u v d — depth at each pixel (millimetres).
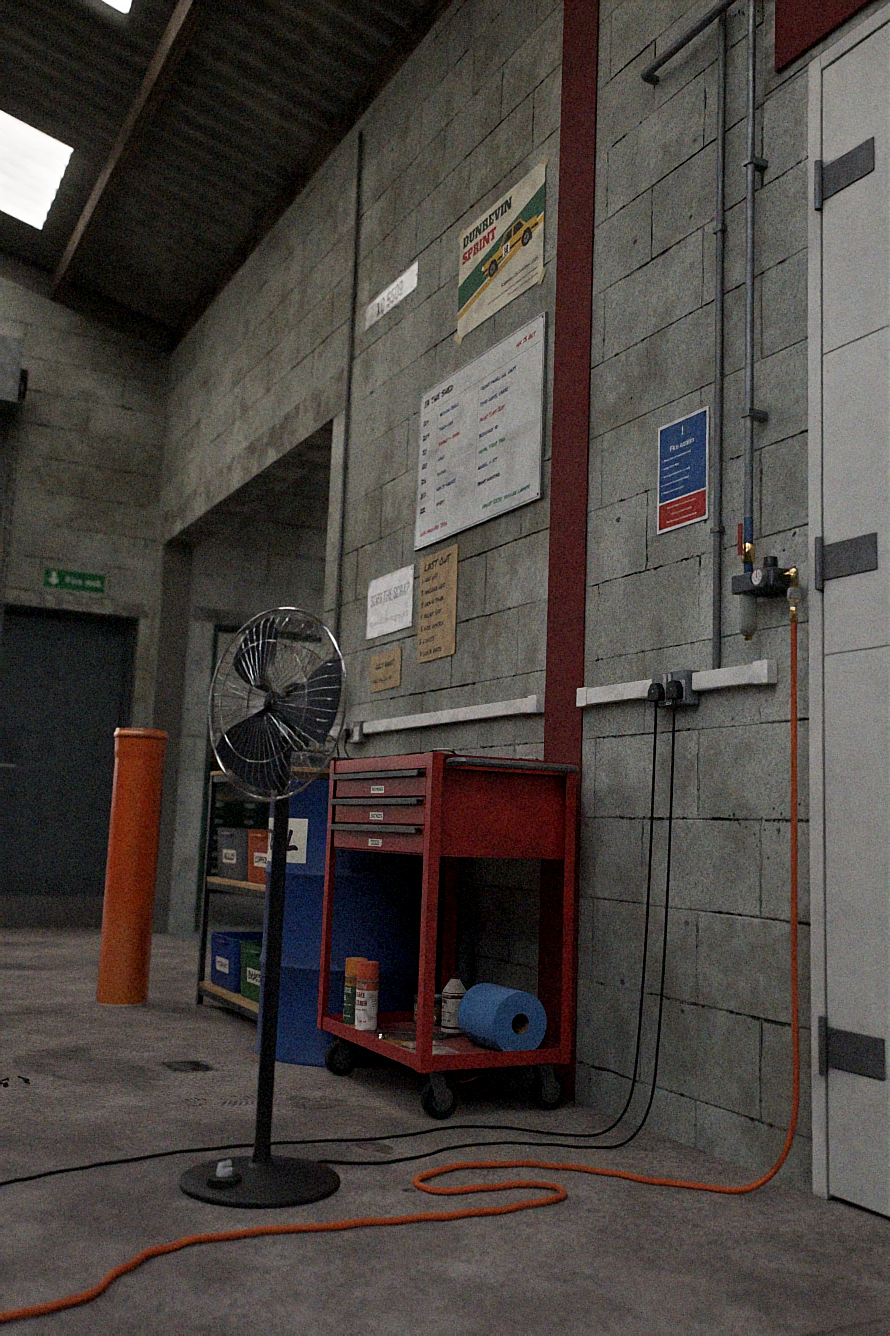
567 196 3866
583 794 3471
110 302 8413
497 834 3243
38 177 7138
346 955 3759
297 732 2486
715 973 2906
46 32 5961
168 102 6223
